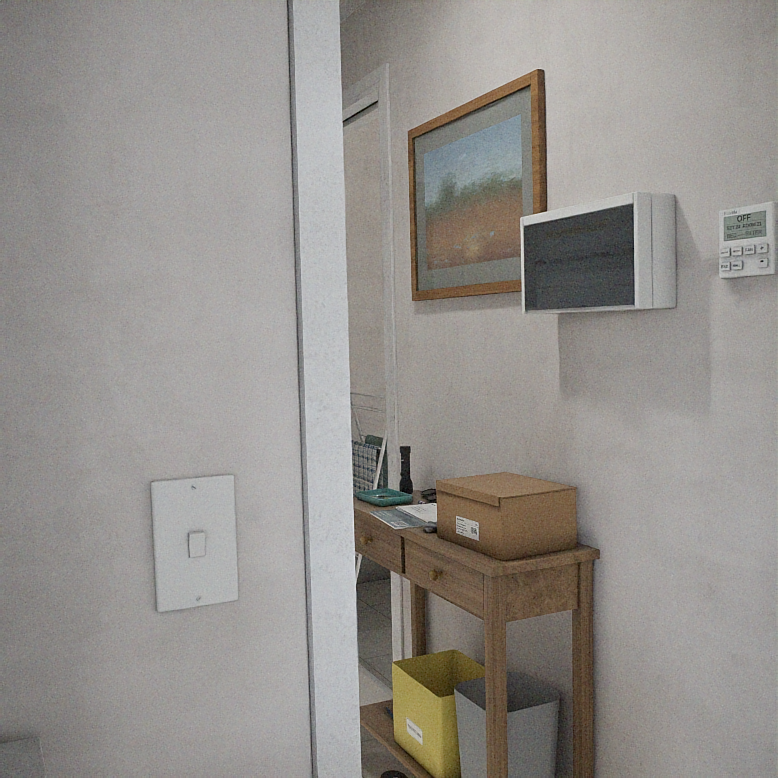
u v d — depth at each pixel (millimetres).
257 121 791
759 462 1501
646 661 1787
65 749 744
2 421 712
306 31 794
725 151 1533
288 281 810
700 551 1637
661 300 1641
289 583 824
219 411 789
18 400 717
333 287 817
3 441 713
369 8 2829
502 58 2151
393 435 2800
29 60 708
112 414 749
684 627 1684
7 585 719
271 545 815
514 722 1912
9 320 711
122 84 740
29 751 683
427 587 2087
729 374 1553
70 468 737
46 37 712
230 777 808
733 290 1534
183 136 764
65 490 736
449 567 1966
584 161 1887
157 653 775
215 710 799
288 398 816
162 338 764
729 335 1548
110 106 736
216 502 782
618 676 1869
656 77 1676
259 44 788
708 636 1627
